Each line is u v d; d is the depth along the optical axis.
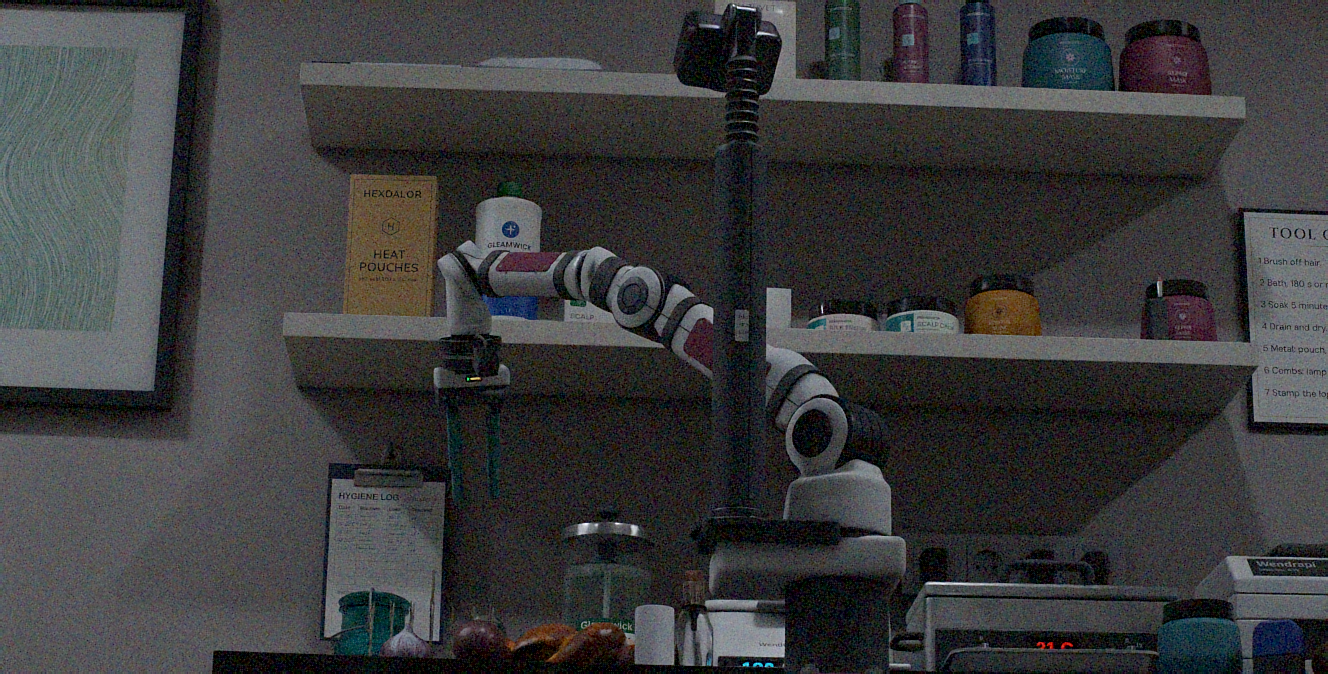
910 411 3.738
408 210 3.635
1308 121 3.900
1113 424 3.746
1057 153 3.786
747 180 2.755
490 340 3.112
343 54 3.862
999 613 3.322
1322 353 3.782
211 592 3.615
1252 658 3.184
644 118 3.698
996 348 3.538
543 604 3.632
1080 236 3.828
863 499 2.678
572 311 3.626
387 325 3.510
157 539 3.634
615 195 3.815
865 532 2.676
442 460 3.686
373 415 3.701
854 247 3.808
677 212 3.811
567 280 2.998
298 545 3.641
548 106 3.665
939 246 3.814
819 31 3.906
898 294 3.789
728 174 2.760
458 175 3.813
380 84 3.612
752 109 2.796
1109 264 3.818
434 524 3.635
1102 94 3.656
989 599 3.327
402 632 3.158
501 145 3.797
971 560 3.653
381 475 3.650
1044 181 3.852
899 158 3.816
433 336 3.508
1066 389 3.655
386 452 3.681
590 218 3.803
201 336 3.724
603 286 2.963
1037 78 3.732
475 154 3.824
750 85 2.801
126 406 3.667
